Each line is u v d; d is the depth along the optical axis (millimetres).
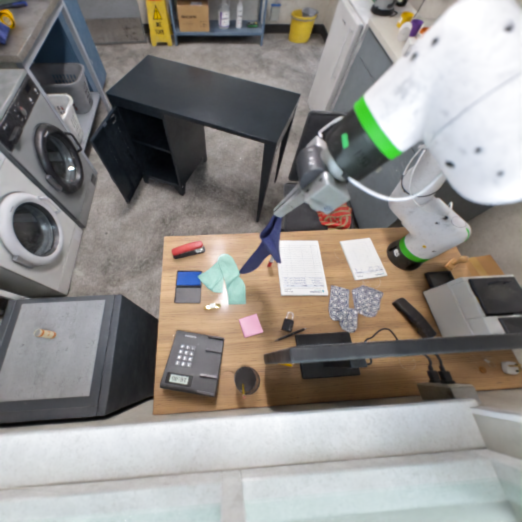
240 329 841
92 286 1675
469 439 497
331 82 2064
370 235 1026
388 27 1531
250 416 508
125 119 1614
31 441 478
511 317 695
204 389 694
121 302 837
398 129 279
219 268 934
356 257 969
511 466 416
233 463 470
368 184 1698
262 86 1461
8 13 1364
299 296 899
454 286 785
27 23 1443
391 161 1466
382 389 769
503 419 460
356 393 763
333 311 873
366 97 294
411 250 876
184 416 686
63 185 1551
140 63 1542
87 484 446
